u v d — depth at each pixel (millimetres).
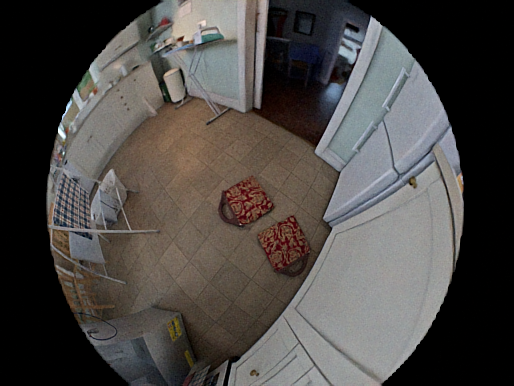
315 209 942
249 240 850
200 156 1079
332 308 310
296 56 1162
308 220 910
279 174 1034
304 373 149
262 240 838
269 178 1017
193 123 1260
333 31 771
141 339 230
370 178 438
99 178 996
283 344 350
